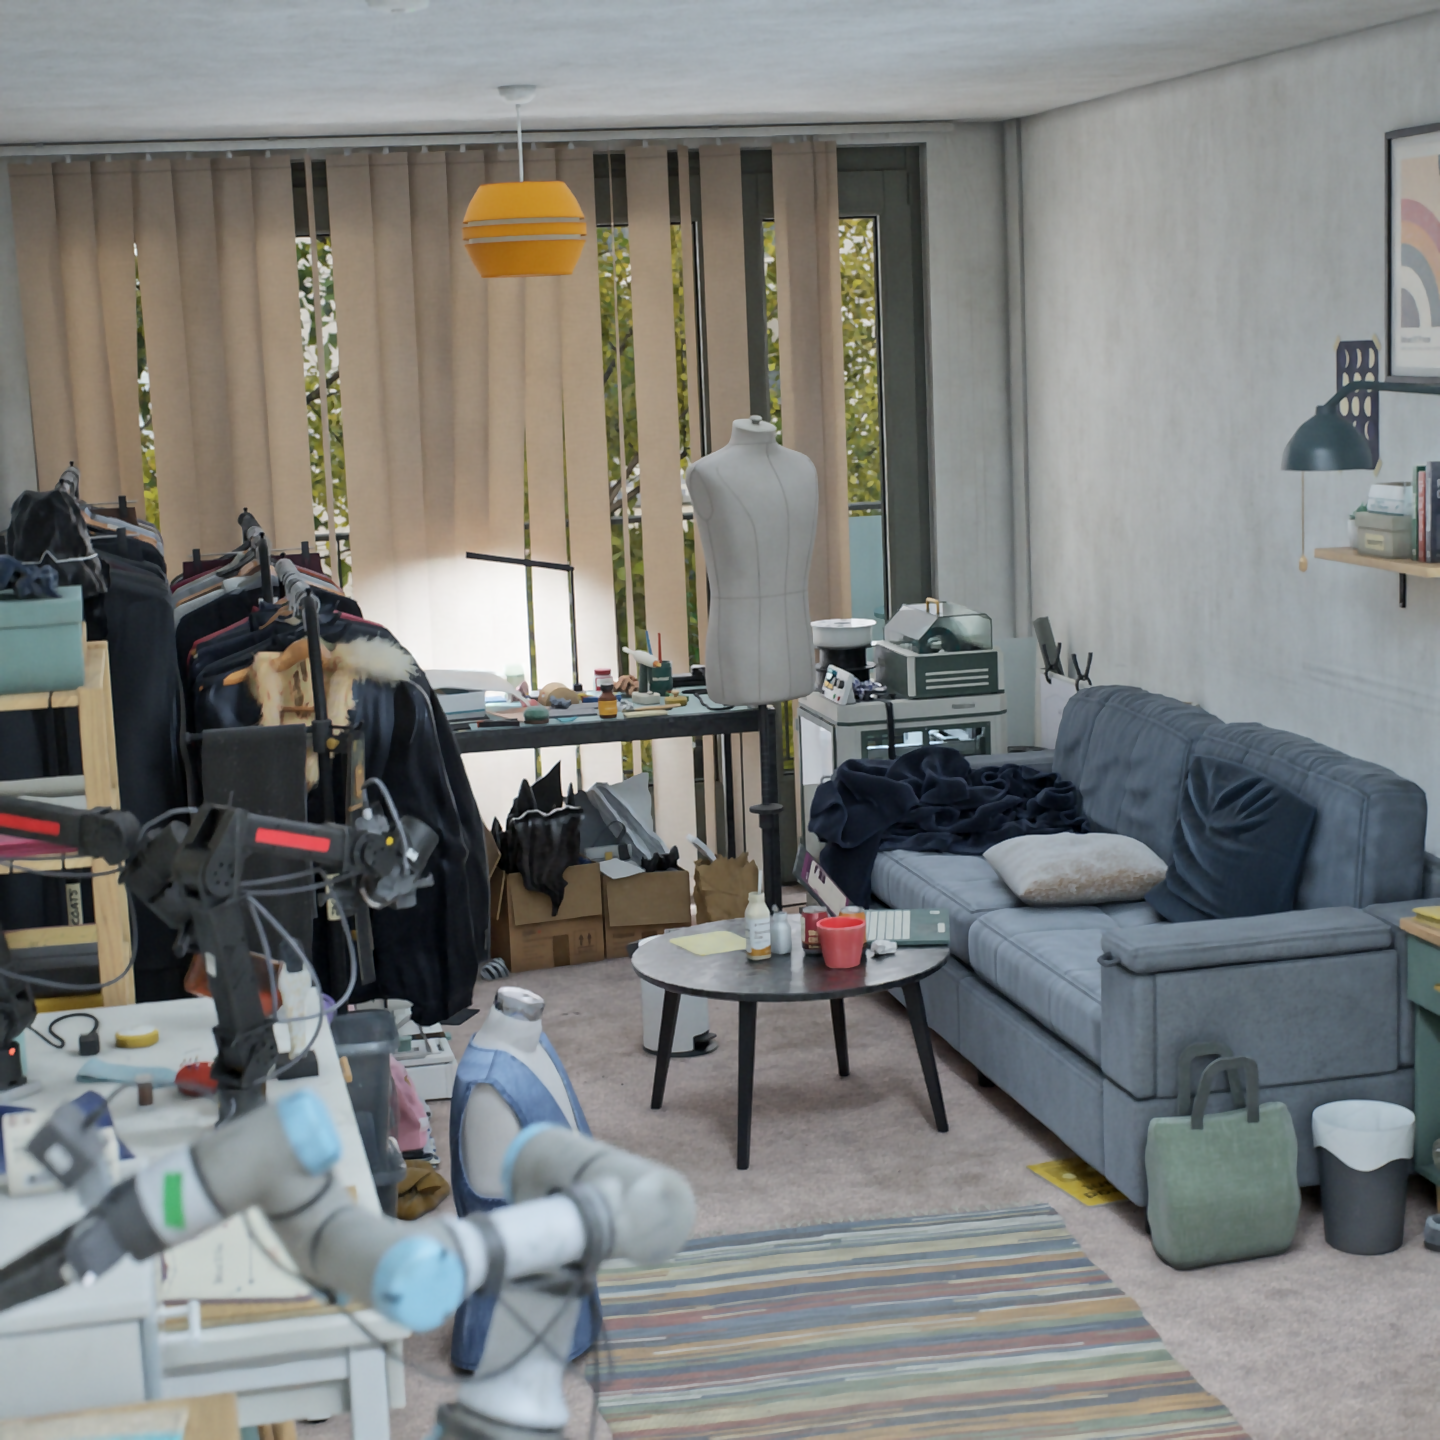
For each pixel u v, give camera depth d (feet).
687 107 22.883
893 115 24.795
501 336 25.138
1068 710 22.430
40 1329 7.492
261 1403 9.321
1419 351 18.130
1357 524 18.166
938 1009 20.212
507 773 25.844
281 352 24.664
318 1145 5.994
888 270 26.380
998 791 22.371
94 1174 6.016
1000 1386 14.236
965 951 19.769
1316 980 16.290
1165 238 22.503
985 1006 19.000
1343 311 19.291
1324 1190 16.098
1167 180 22.364
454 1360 14.725
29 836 11.885
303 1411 9.361
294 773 16.124
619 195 25.654
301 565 23.256
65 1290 7.627
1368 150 18.712
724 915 23.690
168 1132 11.513
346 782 16.098
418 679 17.013
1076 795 21.979
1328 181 19.372
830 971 18.344
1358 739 19.575
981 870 20.978
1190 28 18.021
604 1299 15.736
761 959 18.741
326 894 12.047
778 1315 15.385
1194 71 21.400
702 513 22.152
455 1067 19.994
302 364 24.674
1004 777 22.517
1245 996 16.195
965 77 21.083
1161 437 22.927
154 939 17.251
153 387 24.505
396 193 24.666
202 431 24.618
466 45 17.191
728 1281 15.962
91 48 16.444
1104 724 21.508
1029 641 25.793
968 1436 13.619
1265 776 18.147
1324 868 17.360
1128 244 23.348
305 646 16.600
